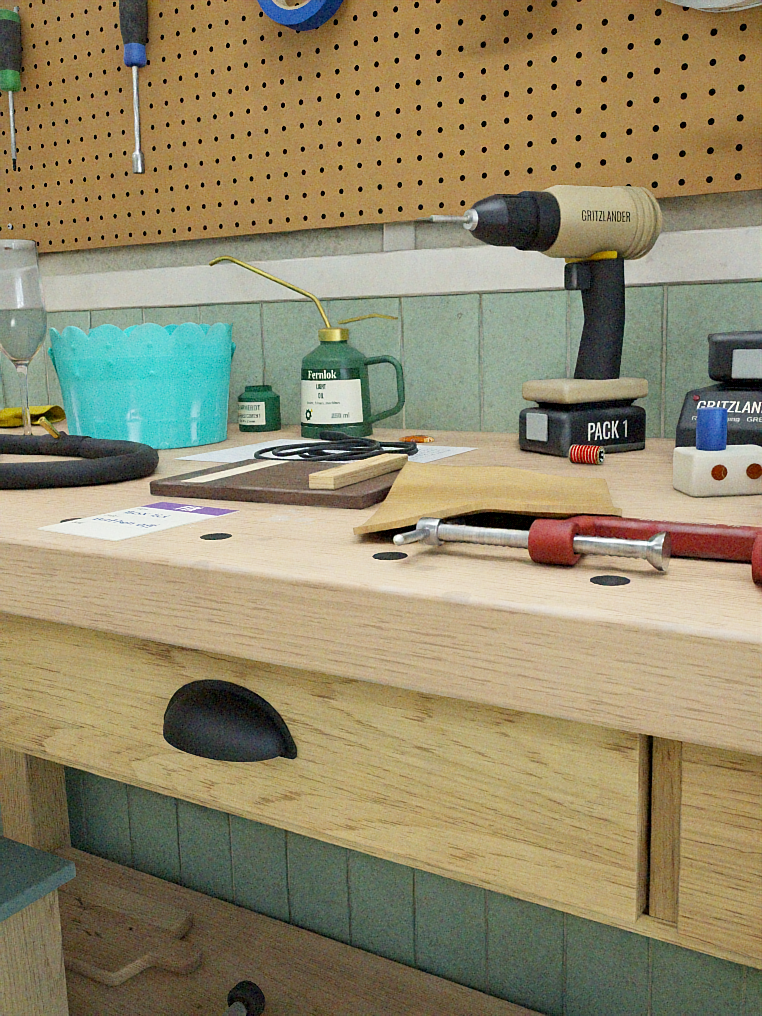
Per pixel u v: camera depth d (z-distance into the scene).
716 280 0.962
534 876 0.524
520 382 1.086
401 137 1.090
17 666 0.720
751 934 0.468
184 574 0.541
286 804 0.606
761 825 0.456
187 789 0.649
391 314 1.156
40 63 1.349
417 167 1.086
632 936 1.127
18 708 0.727
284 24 1.099
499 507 0.551
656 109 0.947
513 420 1.098
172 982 1.222
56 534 0.619
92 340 1.007
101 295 1.386
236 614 0.527
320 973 1.231
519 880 0.529
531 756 0.513
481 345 1.108
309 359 1.089
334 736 0.578
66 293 1.421
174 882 1.513
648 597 0.444
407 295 1.140
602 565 0.503
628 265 1.003
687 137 0.937
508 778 0.522
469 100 1.042
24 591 0.614
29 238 1.416
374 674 0.486
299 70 1.142
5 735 0.741
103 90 1.299
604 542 0.489
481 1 1.018
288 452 0.931
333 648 0.497
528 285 1.061
